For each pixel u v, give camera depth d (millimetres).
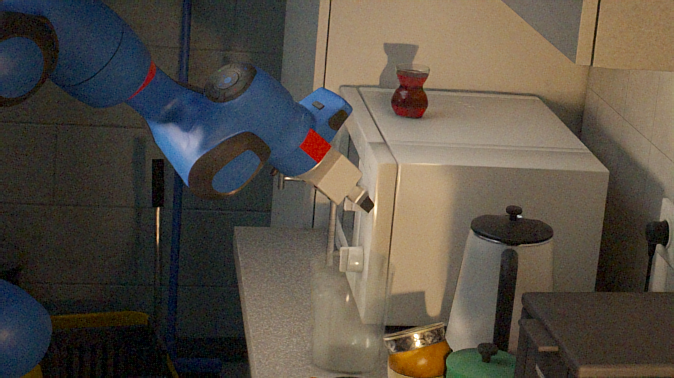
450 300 2284
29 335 1704
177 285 3992
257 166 1970
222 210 4180
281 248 2587
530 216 2278
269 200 4204
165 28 4012
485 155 2294
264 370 2100
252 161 1961
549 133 2467
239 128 1942
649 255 2283
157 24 4004
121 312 3793
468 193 2245
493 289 2097
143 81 1829
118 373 3387
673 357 1431
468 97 2649
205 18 4030
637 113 2473
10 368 1701
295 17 2995
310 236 2663
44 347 1732
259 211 4206
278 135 1978
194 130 1950
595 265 2325
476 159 2266
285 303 2347
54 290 4128
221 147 1937
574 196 2287
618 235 2540
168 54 4032
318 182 2057
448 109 2548
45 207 4062
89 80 1764
